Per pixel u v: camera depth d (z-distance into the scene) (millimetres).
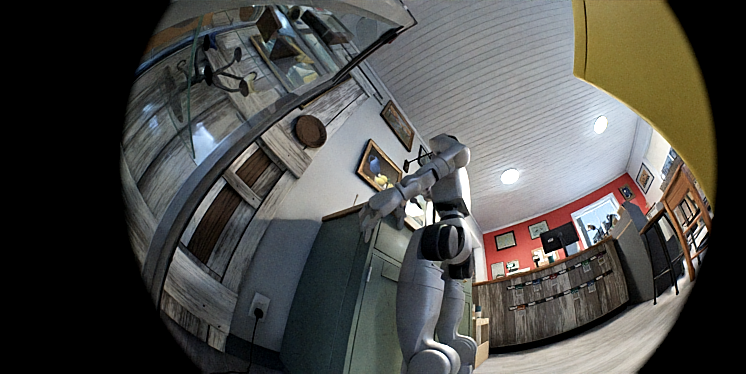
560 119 2103
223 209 356
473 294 1610
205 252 222
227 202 381
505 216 3800
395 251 584
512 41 1559
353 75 1439
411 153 2137
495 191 3255
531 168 2797
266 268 449
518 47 1591
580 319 697
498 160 2762
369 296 400
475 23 1499
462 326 758
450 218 545
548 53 1532
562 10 1056
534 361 484
